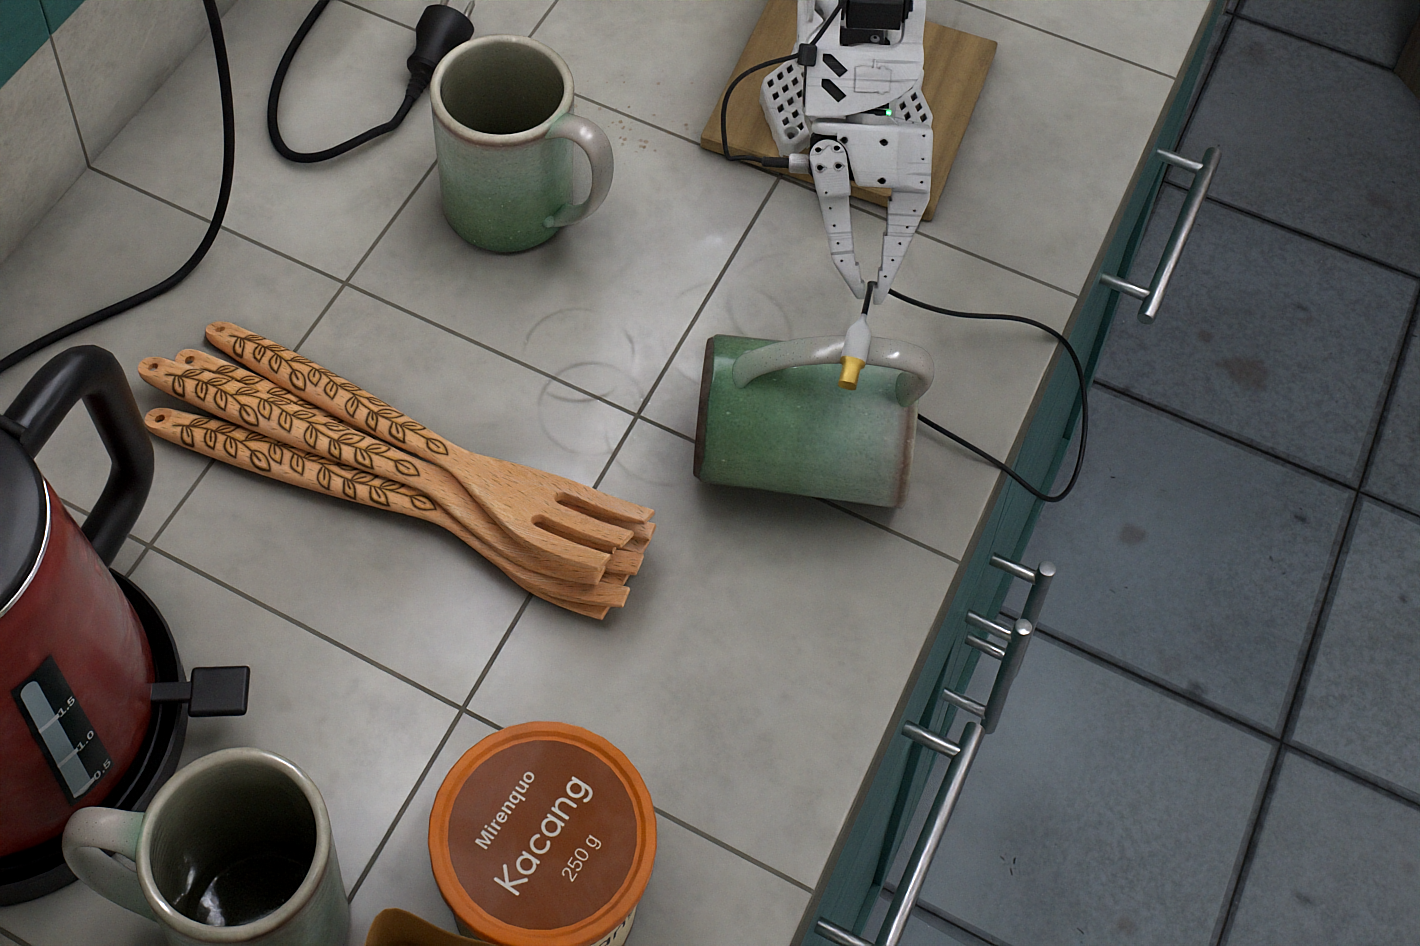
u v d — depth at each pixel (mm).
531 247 1254
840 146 1090
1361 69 2485
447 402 1184
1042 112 1336
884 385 1094
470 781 941
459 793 937
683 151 1313
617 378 1196
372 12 1395
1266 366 2194
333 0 1403
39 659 905
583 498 1104
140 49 1308
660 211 1280
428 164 1305
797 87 1310
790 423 1088
